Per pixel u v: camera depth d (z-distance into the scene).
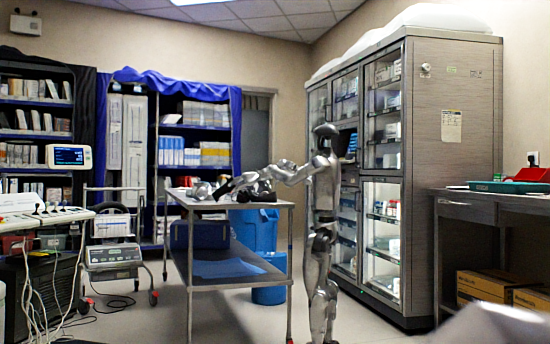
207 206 2.404
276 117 6.561
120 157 4.823
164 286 3.934
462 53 2.971
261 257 3.171
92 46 5.344
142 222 5.424
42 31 5.085
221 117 5.356
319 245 2.369
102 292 3.720
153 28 5.706
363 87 3.481
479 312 1.092
